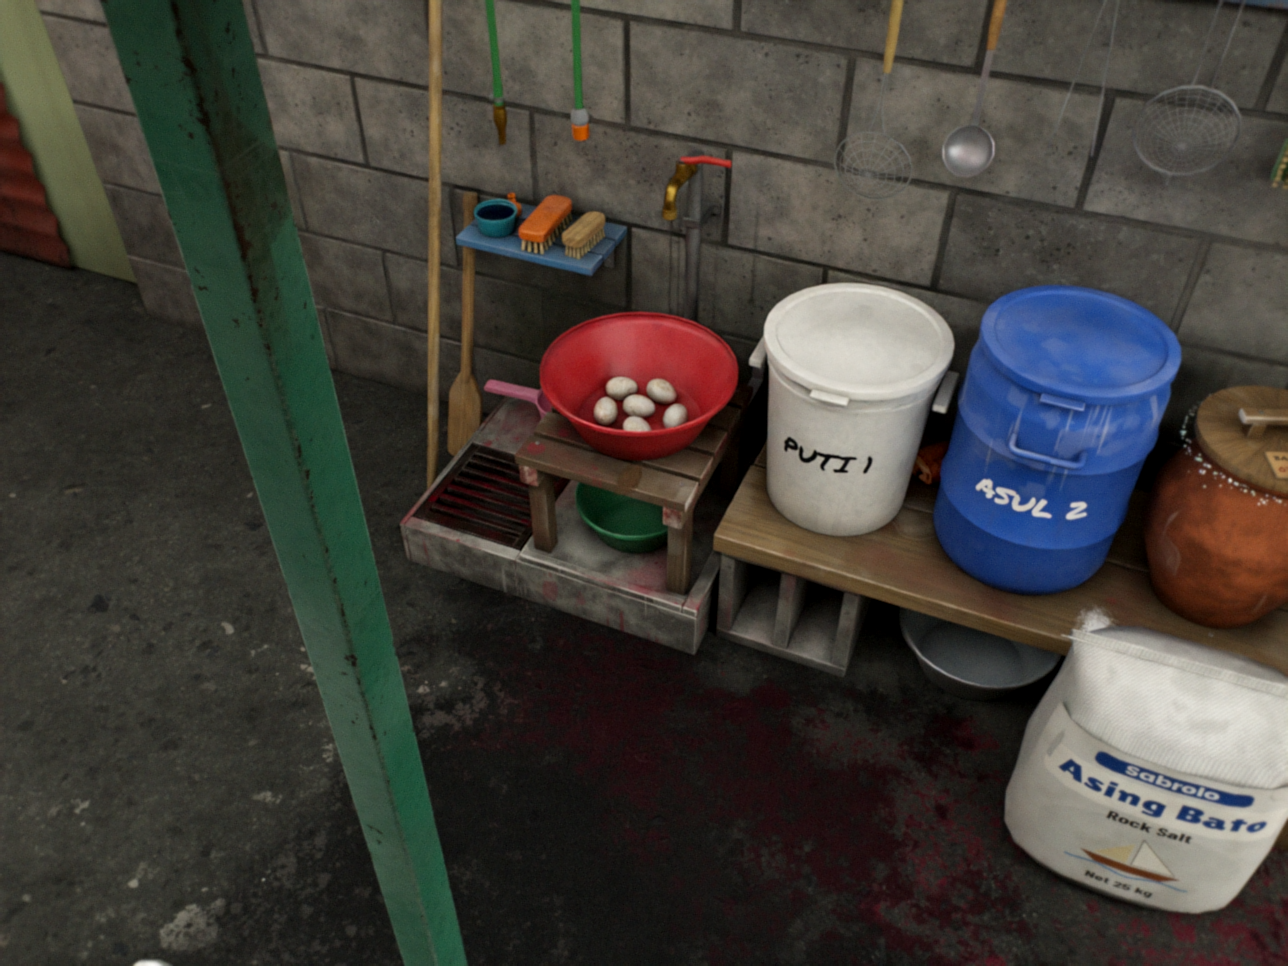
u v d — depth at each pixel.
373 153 2.389
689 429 1.998
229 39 0.235
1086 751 1.647
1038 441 1.704
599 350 2.195
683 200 2.157
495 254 2.431
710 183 2.111
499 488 2.412
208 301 0.271
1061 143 1.812
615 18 1.986
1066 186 1.852
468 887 1.871
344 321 2.758
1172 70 1.684
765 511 2.082
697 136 2.061
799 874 1.884
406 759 0.409
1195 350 1.942
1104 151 1.794
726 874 1.885
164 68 0.230
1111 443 1.686
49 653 2.234
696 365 2.174
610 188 2.206
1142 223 1.846
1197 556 1.750
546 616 2.294
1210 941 1.802
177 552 2.431
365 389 2.839
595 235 2.187
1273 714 1.567
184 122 0.238
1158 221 1.829
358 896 1.861
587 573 2.203
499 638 2.253
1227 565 1.724
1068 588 1.920
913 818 1.959
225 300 0.269
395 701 0.388
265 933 1.818
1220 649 1.699
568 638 2.252
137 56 0.231
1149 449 1.753
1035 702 2.134
